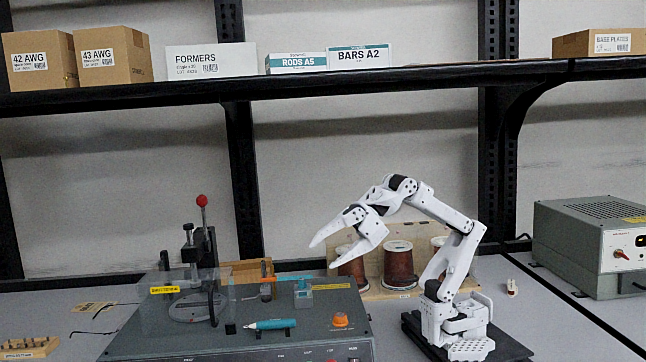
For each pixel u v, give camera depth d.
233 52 0.921
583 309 0.903
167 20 1.234
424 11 1.271
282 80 0.847
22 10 1.205
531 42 1.306
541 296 0.969
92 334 0.925
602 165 1.390
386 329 0.875
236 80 0.842
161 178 1.315
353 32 1.271
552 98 1.341
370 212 0.594
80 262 1.347
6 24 1.032
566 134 1.364
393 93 1.309
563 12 1.295
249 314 0.783
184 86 0.838
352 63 0.942
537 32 1.301
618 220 0.931
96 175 1.301
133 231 1.339
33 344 0.849
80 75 0.908
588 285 0.943
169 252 1.358
